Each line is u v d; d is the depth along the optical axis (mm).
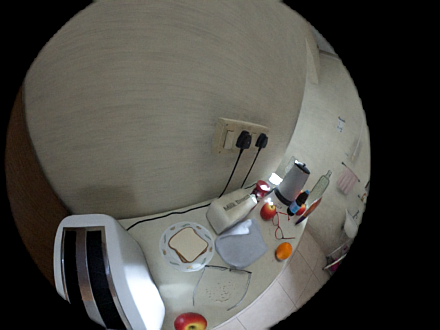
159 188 315
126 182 257
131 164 238
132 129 198
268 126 377
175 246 249
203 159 322
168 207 387
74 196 199
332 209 498
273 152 537
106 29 56
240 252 249
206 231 317
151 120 205
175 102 203
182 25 103
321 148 766
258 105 292
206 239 296
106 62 103
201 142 285
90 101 129
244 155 403
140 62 132
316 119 762
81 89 106
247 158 426
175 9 70
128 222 309
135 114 185
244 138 274
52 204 126
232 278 182
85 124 145
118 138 194
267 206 357
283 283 348
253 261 211
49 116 85
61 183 161
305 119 947
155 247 259
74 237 100
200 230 321
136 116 188
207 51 155
